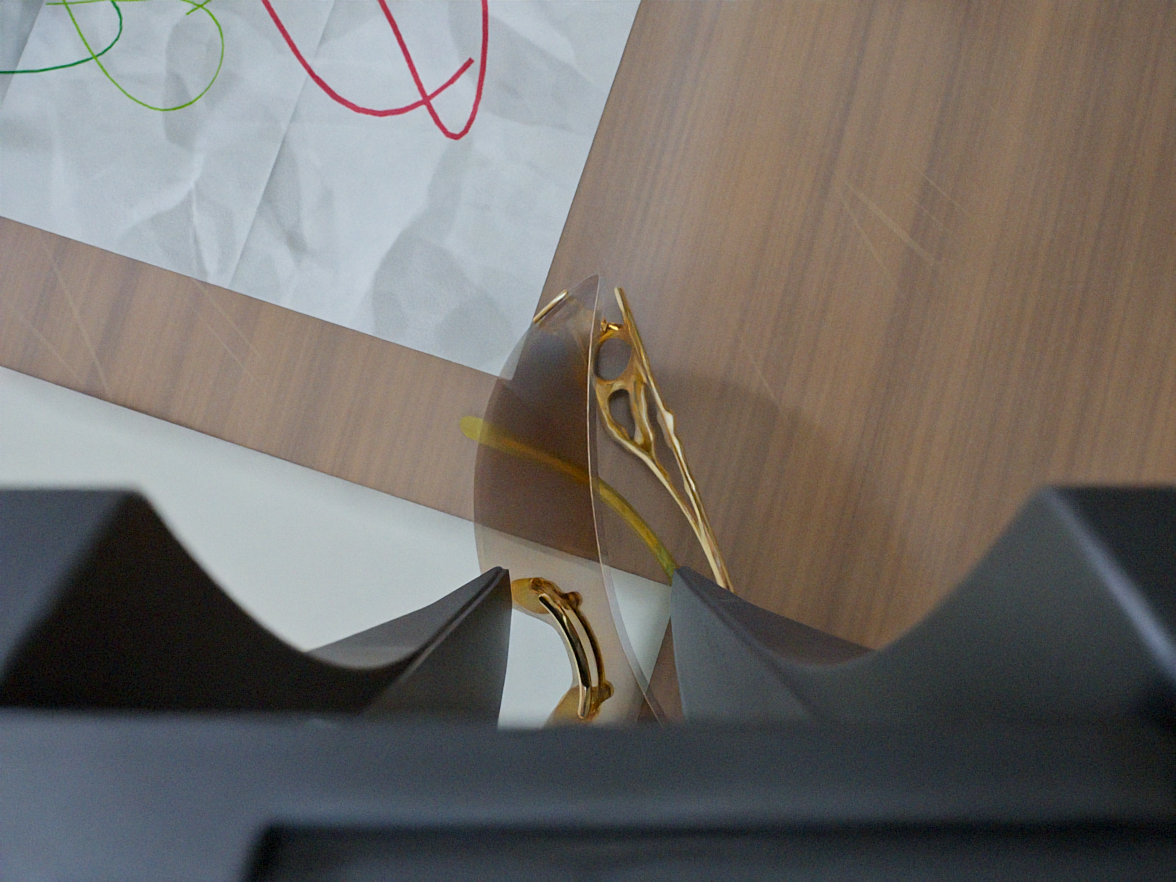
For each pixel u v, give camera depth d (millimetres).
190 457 186
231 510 185
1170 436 182
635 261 188
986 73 189
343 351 188
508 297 187
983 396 184
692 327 186
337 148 191
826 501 183
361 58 192
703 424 185
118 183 192
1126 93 188
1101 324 184
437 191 190
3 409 188
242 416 187
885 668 50
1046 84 189
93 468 186
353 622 183
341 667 58
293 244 189
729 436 184
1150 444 182
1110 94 188
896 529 182
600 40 191
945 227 187
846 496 183
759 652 82
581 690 134
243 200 191
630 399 175
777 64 190
